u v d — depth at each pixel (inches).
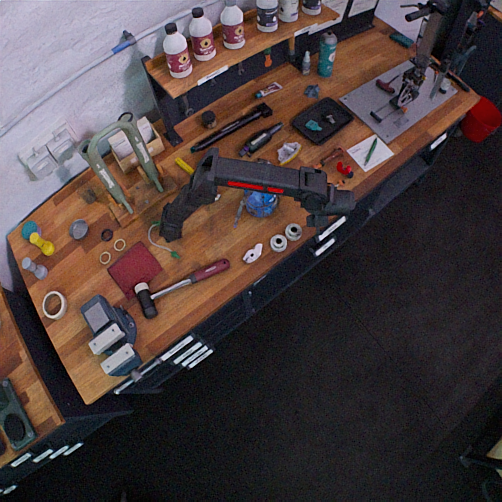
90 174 50.69
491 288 75.63
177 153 51.07
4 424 36.78
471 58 84.88
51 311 43.87
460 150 88.82
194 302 43.82
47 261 46.29
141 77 45.99
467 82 92.58
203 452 66.88
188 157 50.74
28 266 41.47
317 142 50.75
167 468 65.68
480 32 75.38
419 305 75.38
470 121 84.27
